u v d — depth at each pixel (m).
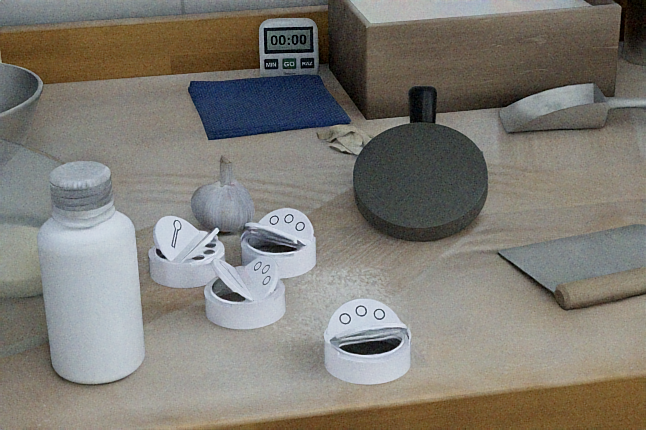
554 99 1.434
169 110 1.485
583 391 0.956
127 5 1.584
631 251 1.126
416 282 1.093
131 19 1.577
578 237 1.162
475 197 1.163
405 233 1.157
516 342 1.001
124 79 1.586
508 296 1.068
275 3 1.618
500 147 1.367
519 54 1.454
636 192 1.256
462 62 1.442
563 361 0.974
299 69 1.578
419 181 1.178
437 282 1.092
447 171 1.183
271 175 1.307
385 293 1.076
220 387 0.948
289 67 1.574
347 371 0.947
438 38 1.424
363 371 0.943
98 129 1.433
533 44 1.452
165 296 1.077
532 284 1.087
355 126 1.429
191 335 1.018
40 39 1.554
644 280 1.055
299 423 0.920
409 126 1.219
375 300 0.984
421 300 1.064
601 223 1.193
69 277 0.911
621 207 1.224
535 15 1.438
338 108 1.470
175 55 1.594
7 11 1.559
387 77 1.429
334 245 1.160
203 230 1.192
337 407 0.923
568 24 1.452
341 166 1.326
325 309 1.053
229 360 0.983
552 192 1.259
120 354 0.945
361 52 1.432
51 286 0.922
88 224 0.908
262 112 1.458
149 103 1.507
